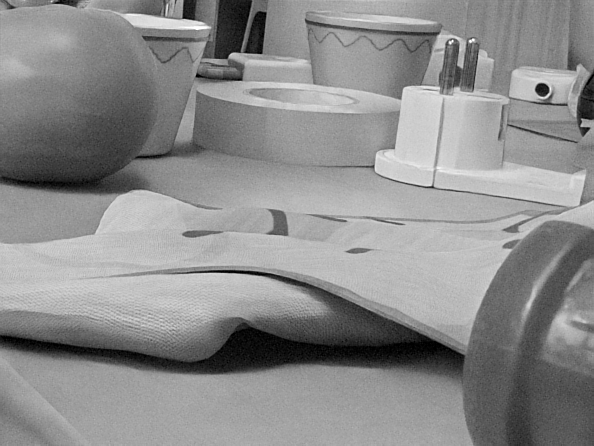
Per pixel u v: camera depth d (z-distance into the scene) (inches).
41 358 10.54
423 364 11.18
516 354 8.09
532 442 8.25
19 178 17.06
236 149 20.43
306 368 10.83
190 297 10.38
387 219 16.53
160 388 10.09
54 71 16.24
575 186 18.40
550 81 30.55
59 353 10.70
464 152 19.18
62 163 16.65
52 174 16.85
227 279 10.60
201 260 12.26
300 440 9.30
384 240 13.52
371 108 20.66
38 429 9.45
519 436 8.24
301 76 28.49
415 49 24.31
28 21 16.61
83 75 16.28
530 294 8.12
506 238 13.67
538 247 8.30
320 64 24.81
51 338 10.59
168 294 10.40
